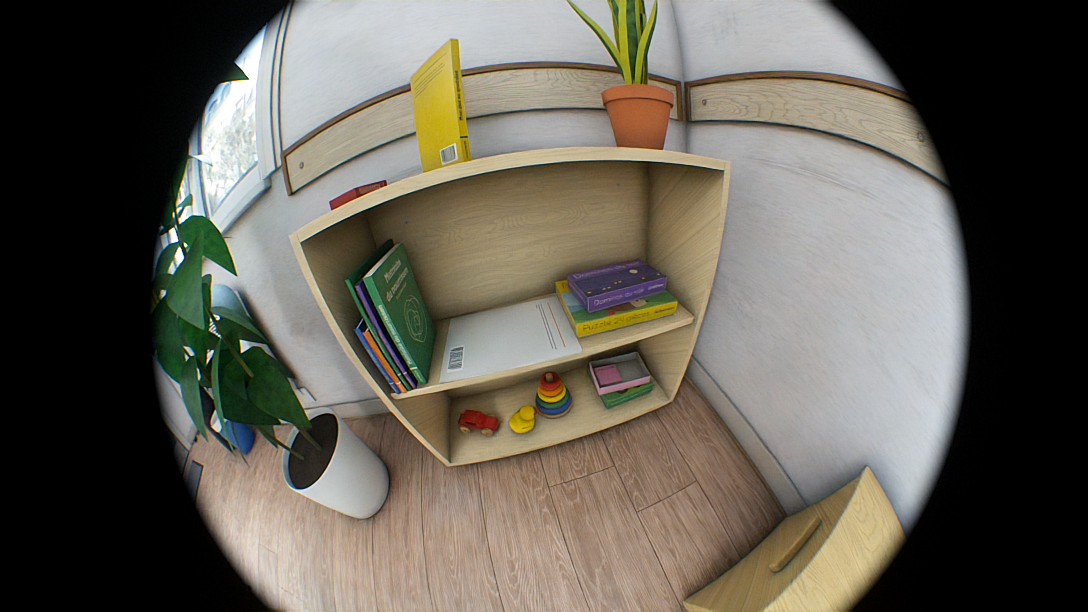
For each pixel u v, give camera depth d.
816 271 0.286
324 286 0.251
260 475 0.325
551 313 0.559
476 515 0.478
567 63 0.340
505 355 0.459
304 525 0.282
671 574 0.308
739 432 0.544
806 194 0.258
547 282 0.622
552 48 0.322
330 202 0.226
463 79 0.315
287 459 0.298
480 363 0.445
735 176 0.416
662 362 0.693
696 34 0.265
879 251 0.136
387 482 0.511
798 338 0.354
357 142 0.308
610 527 0.442
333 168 0.317
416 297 0.453
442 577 0.317
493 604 0.276
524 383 0.796
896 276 0.108
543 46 0.315
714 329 0.635
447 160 0.291
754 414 0.498
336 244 0.286
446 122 0.250
